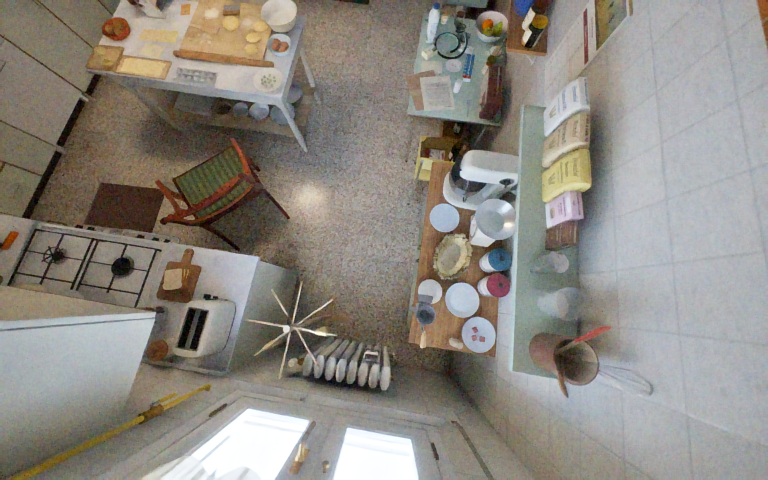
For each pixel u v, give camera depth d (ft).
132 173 8.584
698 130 1.934
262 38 6.337
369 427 3.563
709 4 1.995
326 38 9.869
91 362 2.374
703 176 1.855
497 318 4.758
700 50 2.008
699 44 2.022
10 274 5.007
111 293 4.982
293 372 5.263
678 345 1.846
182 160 8.691
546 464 2.953
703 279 1.761
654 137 2.272
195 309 4.228
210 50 6.255
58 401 2.168
